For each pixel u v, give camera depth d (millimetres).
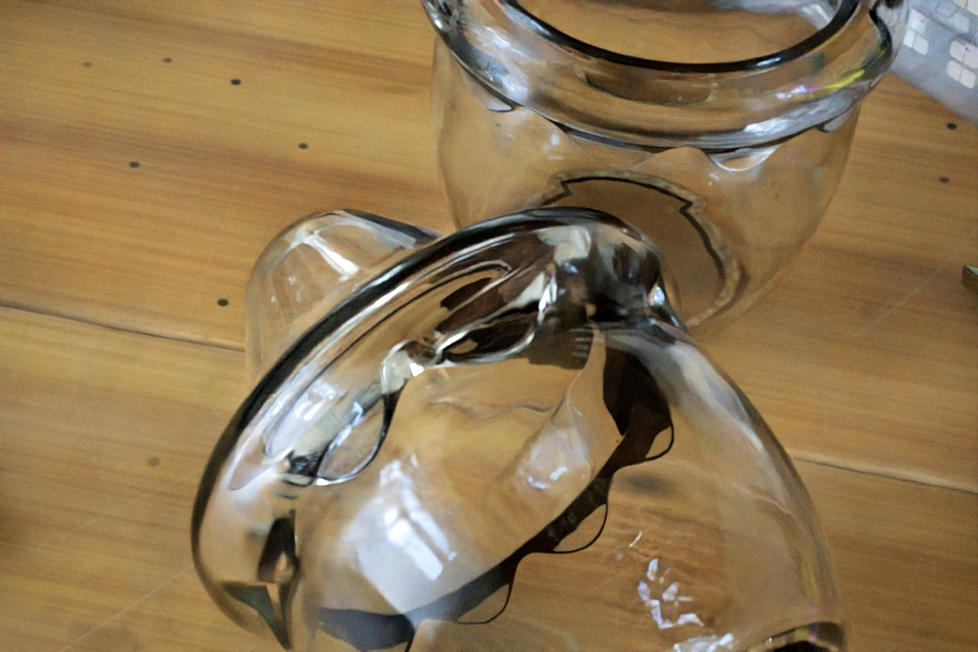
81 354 461
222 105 519
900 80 545
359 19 545
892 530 446
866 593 434
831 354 479
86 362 460
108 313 470
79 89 518
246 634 416
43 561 424
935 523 448
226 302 475
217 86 523
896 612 432
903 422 467
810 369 475
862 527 446
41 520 430
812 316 486
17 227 485
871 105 538
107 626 414
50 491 435
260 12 544
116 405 452
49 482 437
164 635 414
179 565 426
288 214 495
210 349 465
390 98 525
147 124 512
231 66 529
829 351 479
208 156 506
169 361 462
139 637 413
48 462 440
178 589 422
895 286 495
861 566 439
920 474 457
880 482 455
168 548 428
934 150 528
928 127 534
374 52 537
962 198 517
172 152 506
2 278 474
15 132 506
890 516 448
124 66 525
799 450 459
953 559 442
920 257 502
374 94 526
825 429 463
